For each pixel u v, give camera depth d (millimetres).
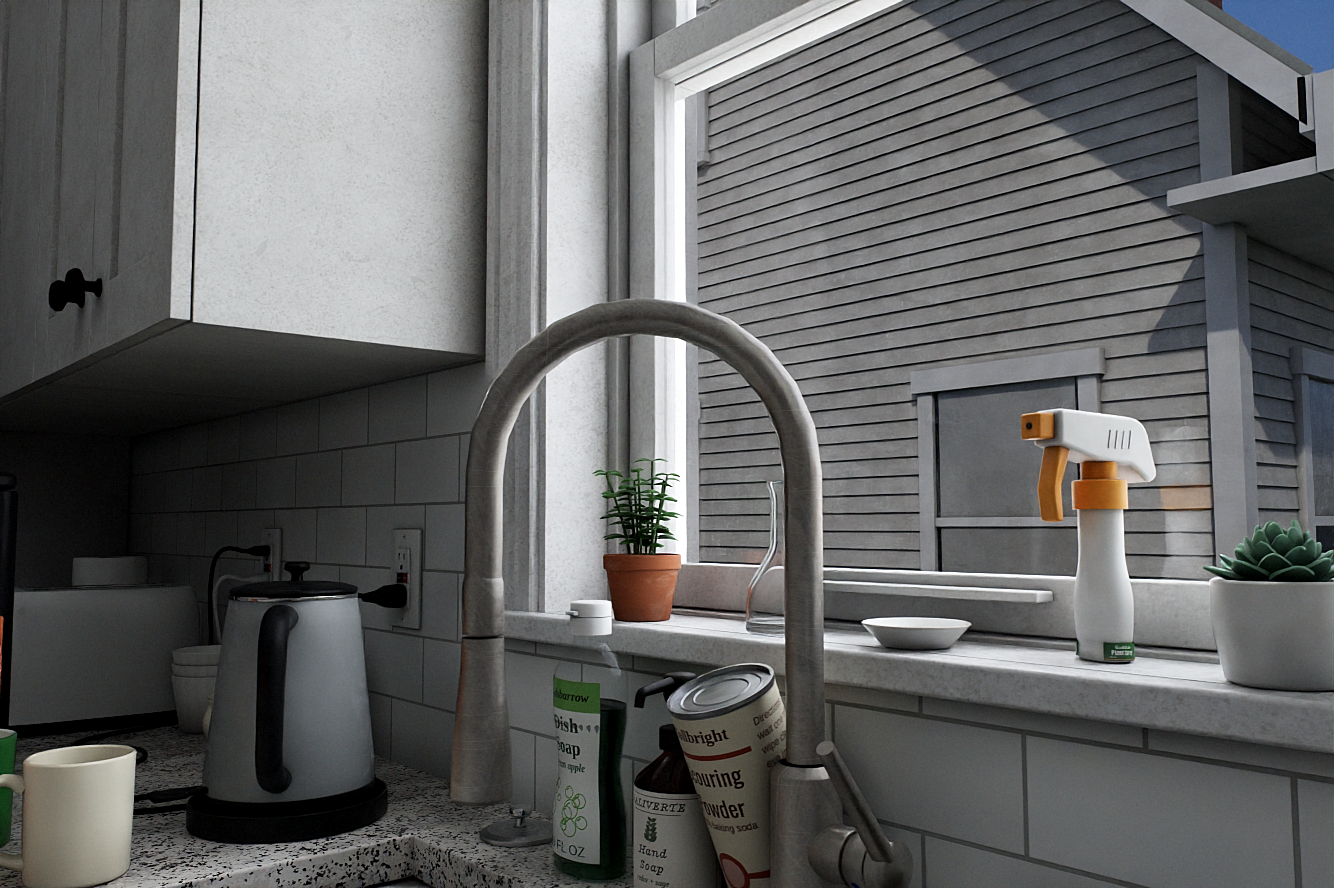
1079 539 687
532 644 1067
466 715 691
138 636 1509
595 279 1137
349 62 1072
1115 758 618
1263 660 558
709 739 697
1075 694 617
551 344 709
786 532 695
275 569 1561
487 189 1152
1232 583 571
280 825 946
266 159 1012
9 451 2044
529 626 1037
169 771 1225
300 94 1037
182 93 967
